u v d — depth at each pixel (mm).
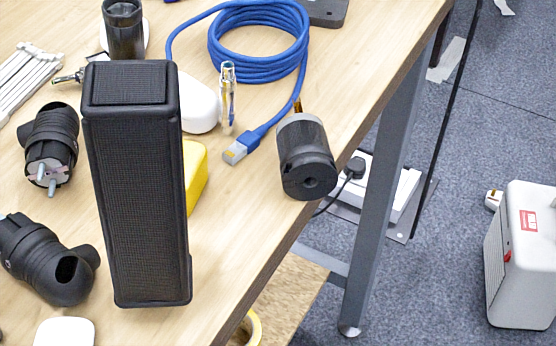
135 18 517
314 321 1470
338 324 1461
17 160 588
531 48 2090
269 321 1259
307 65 680
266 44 699
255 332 1189
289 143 562
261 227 551
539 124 1879
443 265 1573
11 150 595
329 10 721
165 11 728
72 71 663
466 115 1892
